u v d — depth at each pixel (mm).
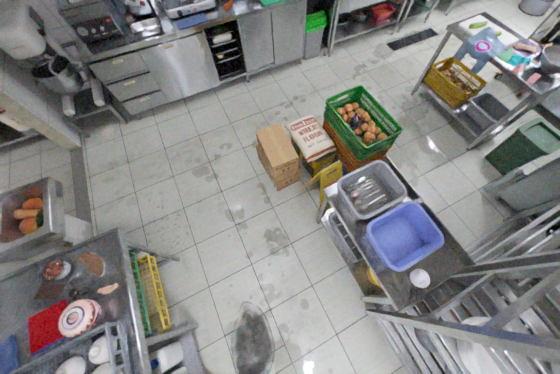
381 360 1759
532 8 3728
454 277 1442
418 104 2917
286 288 1976
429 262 1370
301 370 1730
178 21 2216
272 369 1732
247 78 3015
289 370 1730
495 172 2488
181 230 2193
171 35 2157
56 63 2263
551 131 2153
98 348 1011
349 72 3172
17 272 1188
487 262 1289
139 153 2573
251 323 1861
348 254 1899
